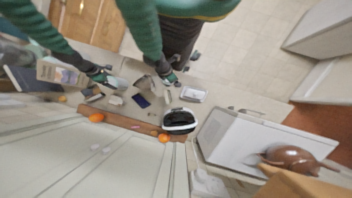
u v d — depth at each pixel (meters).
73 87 0.713
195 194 0.349
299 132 0.414
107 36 1.151
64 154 0.373
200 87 0.668
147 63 0.304
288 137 0.419
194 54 1.215
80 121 0.608
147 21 0.177
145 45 0.231
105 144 0.478
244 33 1.362
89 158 0.384
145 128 0.673
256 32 1.352
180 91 0.681
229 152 0.448
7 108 0.512
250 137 0.428
